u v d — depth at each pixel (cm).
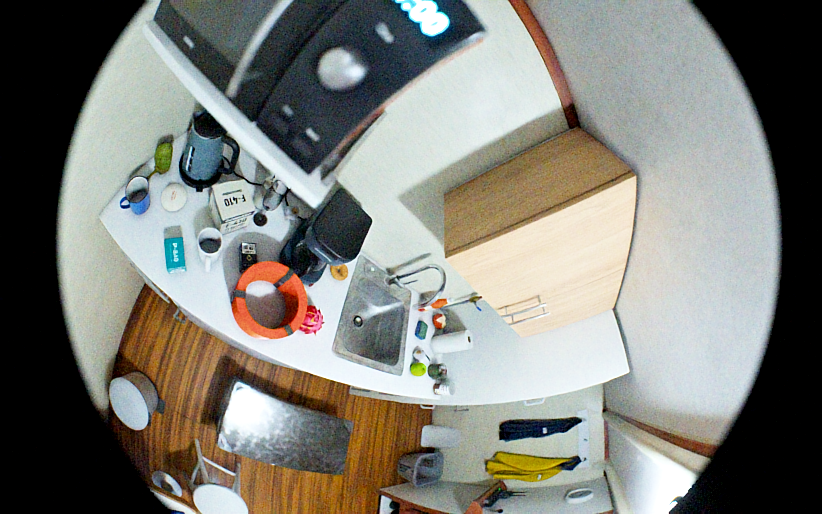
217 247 47.0
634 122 22.5
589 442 93.2
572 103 44.1
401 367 92.3
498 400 85.5
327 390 133.5
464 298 129.8
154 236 28.9
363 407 149.8
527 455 117.2
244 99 17.0
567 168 43.7
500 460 123.6
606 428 91.1
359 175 72.0
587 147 42.3
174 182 36.5
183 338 66.2
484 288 63.5
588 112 38.8
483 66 42.8
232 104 17.1
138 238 23.6
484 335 114.5
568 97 43.2
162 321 57.2
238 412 58.3
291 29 11.9
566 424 112.6
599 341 70.8
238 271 51.6
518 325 85.5
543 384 77.1
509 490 97.3
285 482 64.7
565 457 97.3
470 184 66.8
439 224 86.3
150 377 34.8
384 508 91.9
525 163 55.3
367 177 72.4
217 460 41.2
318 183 29.0
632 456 29.1
